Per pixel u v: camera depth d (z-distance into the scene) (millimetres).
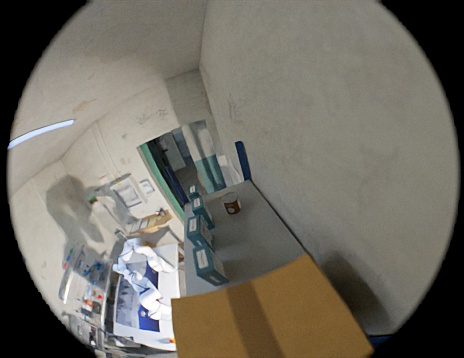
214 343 80
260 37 184
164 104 1281
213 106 1207
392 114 56
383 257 82
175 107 1340
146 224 1657
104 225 1654
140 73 707
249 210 597
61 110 270
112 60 333
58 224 580
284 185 403
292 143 284
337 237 205
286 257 356
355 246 151
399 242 58
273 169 446
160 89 1181
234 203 567
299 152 271
